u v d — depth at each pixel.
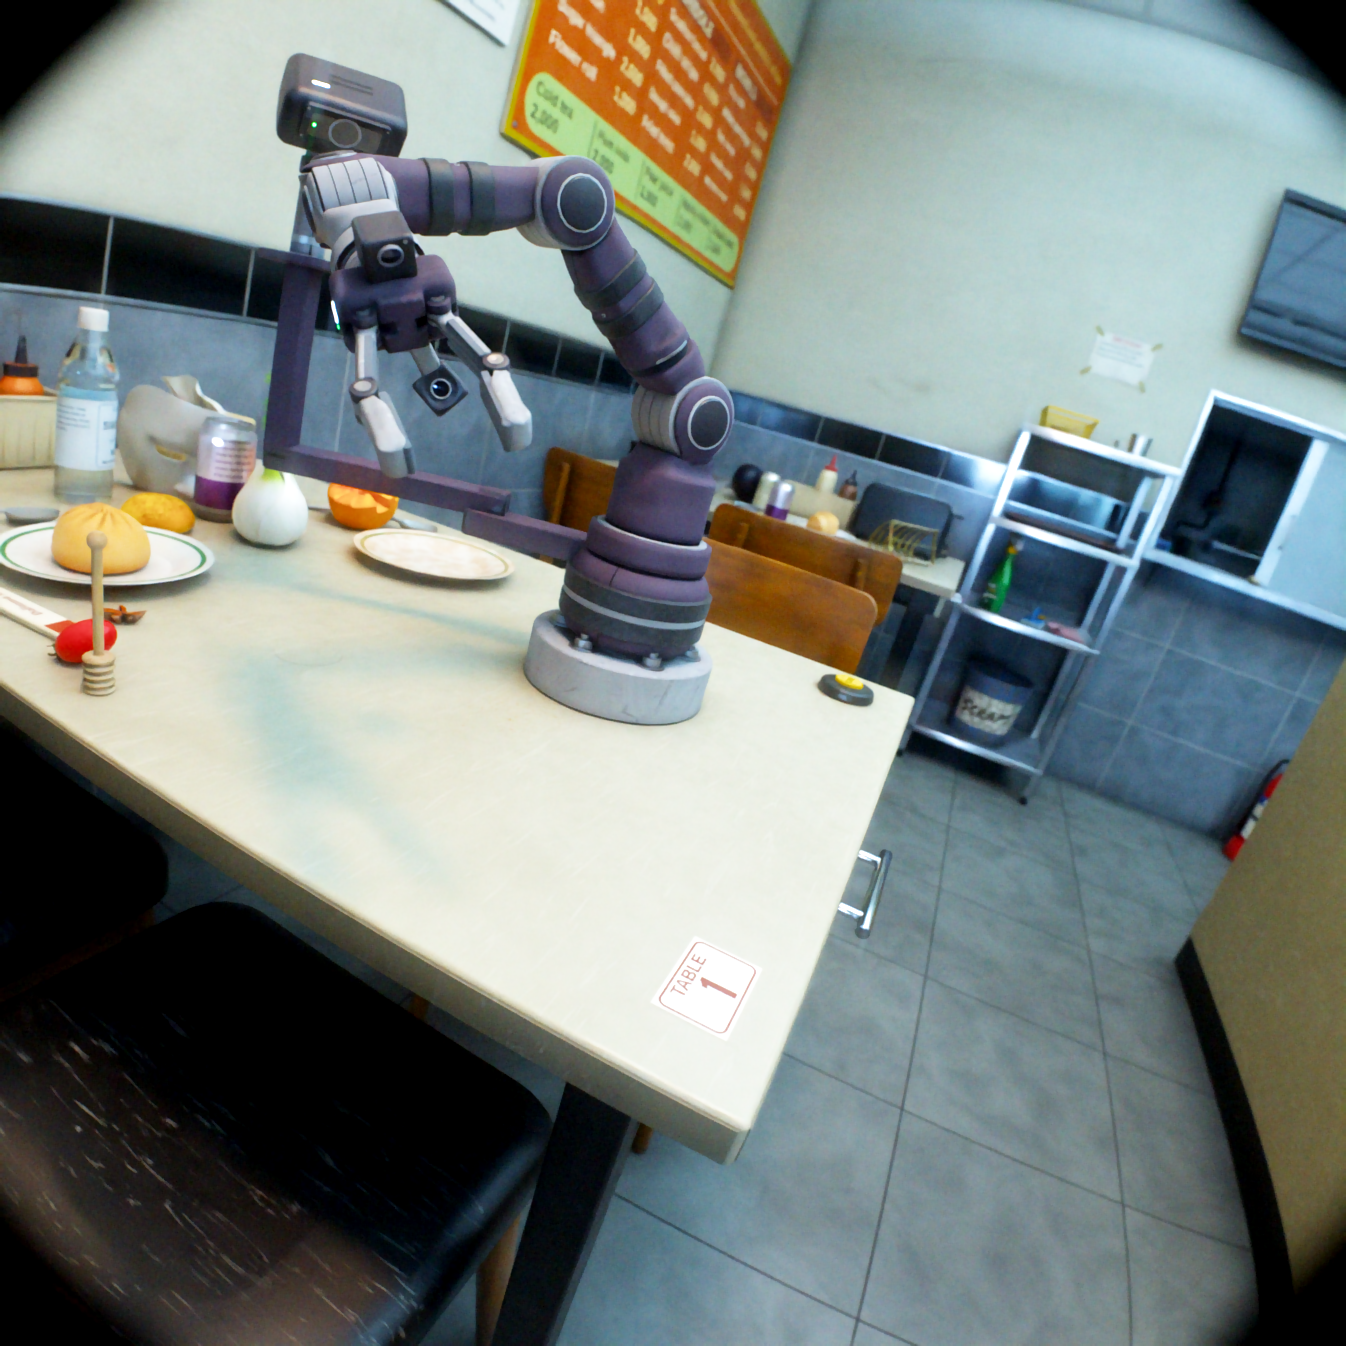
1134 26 2.254
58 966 0.679
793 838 0.541
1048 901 2.051
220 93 0.999
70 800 0.767
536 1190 0.430
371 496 0.970
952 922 1.839
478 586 0.898
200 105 0.981
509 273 1.778
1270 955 1.466
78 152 0.858
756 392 3.069
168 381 1.001
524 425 0.311
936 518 2.222
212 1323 0.380
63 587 0.601
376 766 0.488
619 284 0.527
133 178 0.946
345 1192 0.488
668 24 1.892
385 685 0.598
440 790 0.482
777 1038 0.360
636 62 1.845
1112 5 2.217
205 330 1.146
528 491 2.205
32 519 0.701
